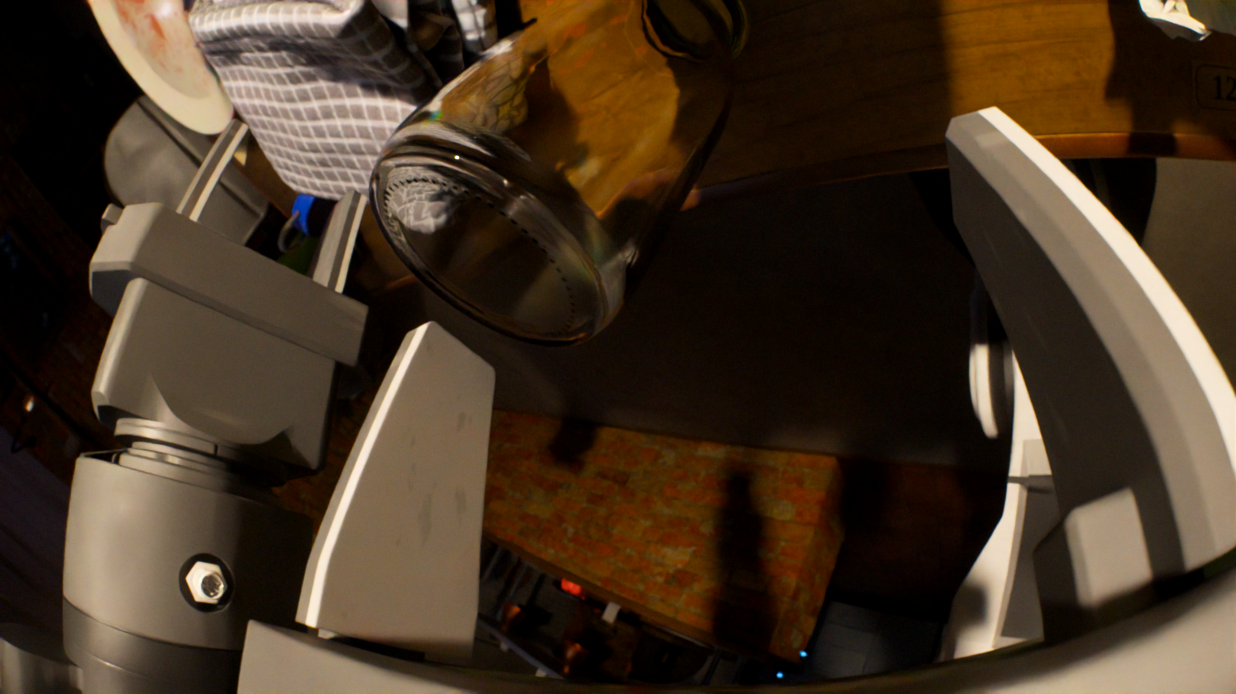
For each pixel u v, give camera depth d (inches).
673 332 71.29
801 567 72.62
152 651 2.70
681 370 79.93
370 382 6.95
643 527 96.41
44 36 49.77
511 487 128.41
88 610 2.48
